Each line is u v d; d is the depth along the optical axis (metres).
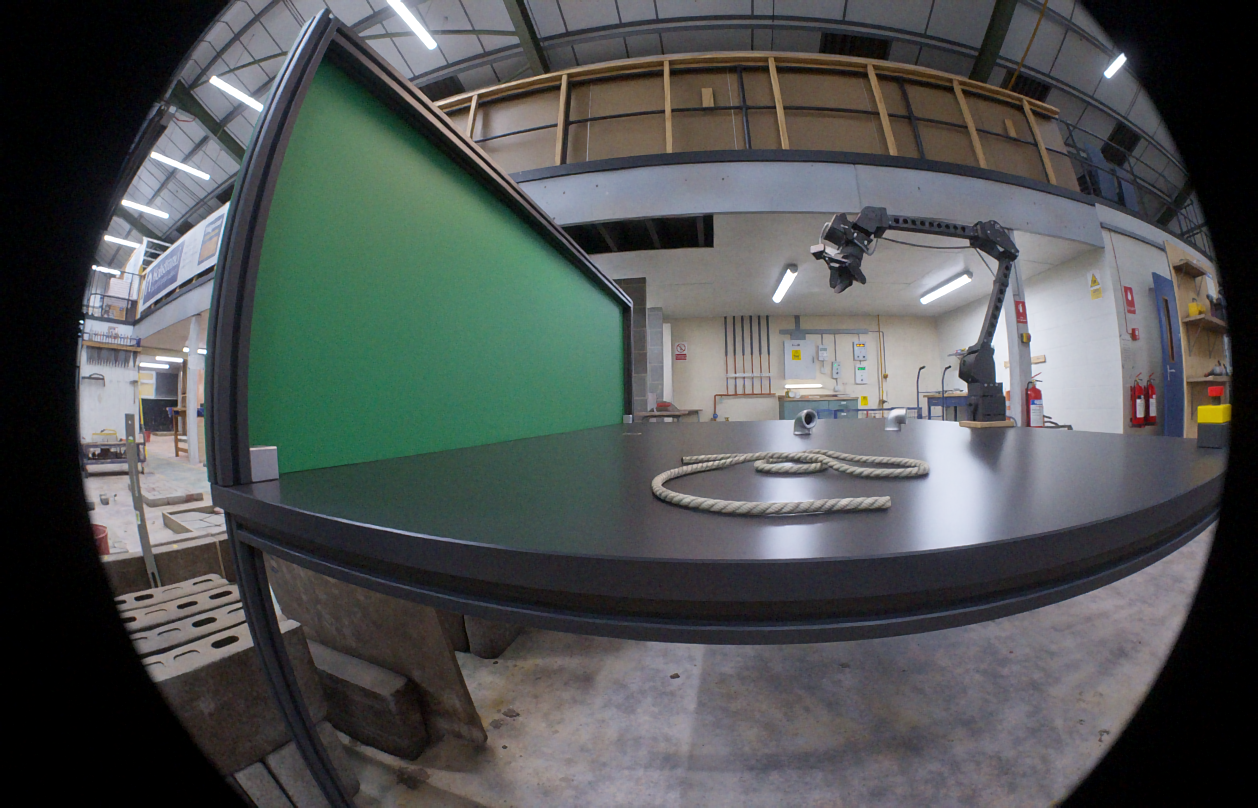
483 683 1.072
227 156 4.954
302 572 0.759
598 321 1.729
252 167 0.296
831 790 0.626
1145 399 2.377
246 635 0.453
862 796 0.583
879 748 0.726
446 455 0.673
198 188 5.356
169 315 4.180
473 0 3.757
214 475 0.291
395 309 0.618
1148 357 2.415
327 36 0.331
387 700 0.674
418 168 0.639
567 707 0.998
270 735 0.385
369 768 0.606
